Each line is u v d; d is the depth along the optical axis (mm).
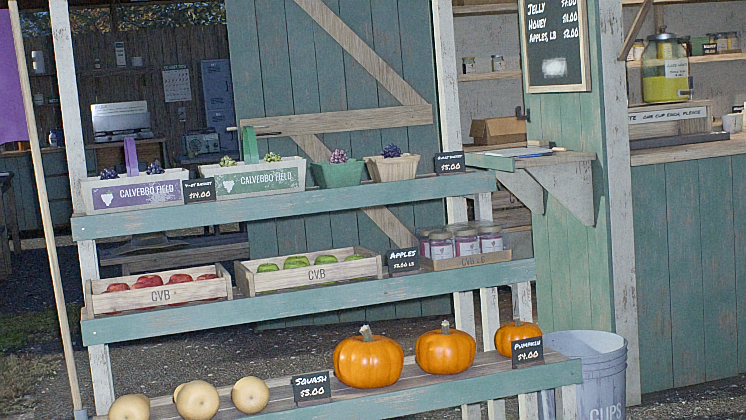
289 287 2511
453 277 2621
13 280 7169
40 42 10000
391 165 2892
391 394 2346
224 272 2510
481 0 4899
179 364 4507
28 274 7384
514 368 2485
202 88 10188
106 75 9950
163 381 4251
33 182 9536
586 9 3304
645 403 3474
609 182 3341
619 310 3405
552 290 3821
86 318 2442
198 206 2642
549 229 3784
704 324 3531
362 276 2571
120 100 10294
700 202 3472
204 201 2672
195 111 10535
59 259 8011
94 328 2360
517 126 5014
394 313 4932
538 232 3882
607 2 3269
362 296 2552
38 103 9792
